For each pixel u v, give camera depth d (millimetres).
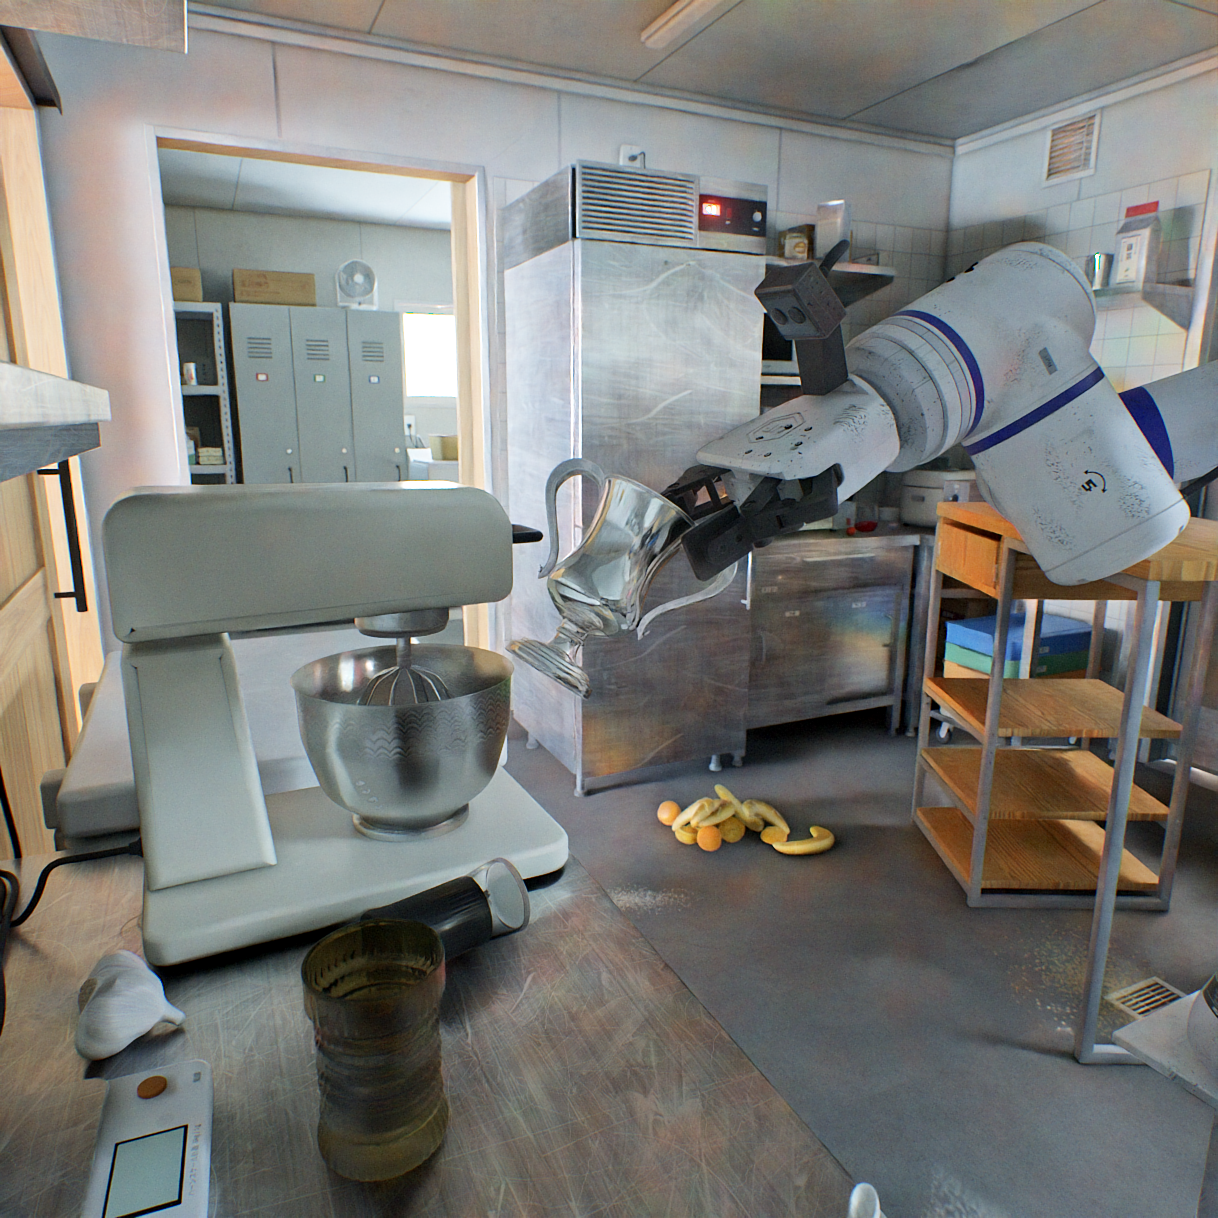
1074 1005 1856
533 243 2702
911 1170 1447
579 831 2625
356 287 5056
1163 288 2803
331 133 2695
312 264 5202
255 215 5026
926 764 2553
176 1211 442
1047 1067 1678
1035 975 1956
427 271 5485
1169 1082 1642
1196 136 2821
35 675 1452
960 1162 1463
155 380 2628
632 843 2552
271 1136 518
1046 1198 1396
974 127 3508
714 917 2177
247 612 697
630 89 3057
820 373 562
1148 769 3108
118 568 653
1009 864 2311
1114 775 1575
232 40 2539
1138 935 2109
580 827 2650
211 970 673
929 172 3660
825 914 2192
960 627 3194
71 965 678
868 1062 1689
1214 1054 826
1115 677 3236
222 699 708
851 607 3229
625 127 3078
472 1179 490
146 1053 585
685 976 1946
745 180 3313
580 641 529
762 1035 1762
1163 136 2915
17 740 1282
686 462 2674
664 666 2788
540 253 2658
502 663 872
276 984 657
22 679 1353
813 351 561
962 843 2424
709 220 2554
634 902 2242
